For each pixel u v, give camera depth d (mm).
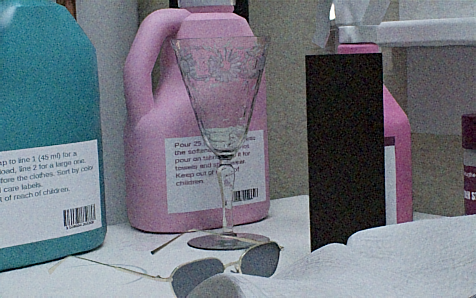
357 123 855
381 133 864
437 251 723
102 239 928
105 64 1234
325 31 952
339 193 853
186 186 981
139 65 981
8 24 852
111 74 1244
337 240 855
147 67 986
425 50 1015
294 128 1218
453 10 976
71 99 882
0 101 840
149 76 989
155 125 973
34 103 856
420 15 1011
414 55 1028
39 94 859
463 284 678
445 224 745
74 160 887
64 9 897
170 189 977
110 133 1245
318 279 630
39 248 864
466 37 908
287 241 931
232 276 587
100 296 752
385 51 1083
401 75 1067
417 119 1032
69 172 883
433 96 1012
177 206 980
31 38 859
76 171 889
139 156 984
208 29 994
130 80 983
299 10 1191
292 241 930
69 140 882
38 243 863
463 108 982
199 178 987
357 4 906
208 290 621
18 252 850
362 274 660
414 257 730
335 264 664
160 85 1025
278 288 590
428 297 668
